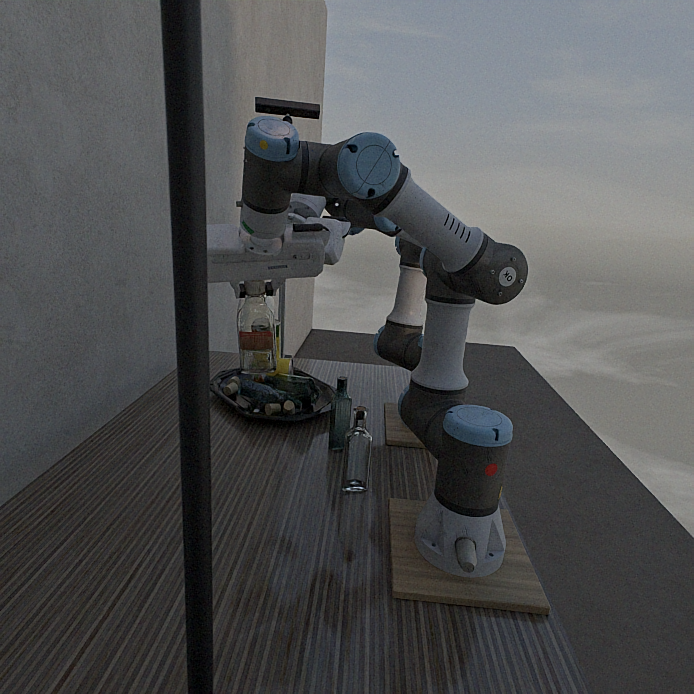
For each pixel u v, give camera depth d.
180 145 0.228
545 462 2.414
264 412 1.093
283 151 0.539
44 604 0.558
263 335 0.740
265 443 0.956
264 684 0.483
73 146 0.944
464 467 0.604
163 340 1.414
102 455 0.871
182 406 0.270
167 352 1.448
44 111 0.861
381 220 0.811
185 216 0.238
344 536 0.704
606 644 1.402
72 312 0.985
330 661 0.512
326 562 0.651
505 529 0.727
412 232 0.538
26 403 0.879
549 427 2.827
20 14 0.793
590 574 1.671
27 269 0.851
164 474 0.826
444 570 0.633
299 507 0.763
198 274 0.249
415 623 0.567
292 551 0.667
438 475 0.646
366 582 0.622
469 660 0.526
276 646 0.525
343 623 0.559
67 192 0.938
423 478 0.873
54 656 0.498
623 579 1.661
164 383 1.219
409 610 0.584
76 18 0.925
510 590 0.610
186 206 0.237
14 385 0.846
